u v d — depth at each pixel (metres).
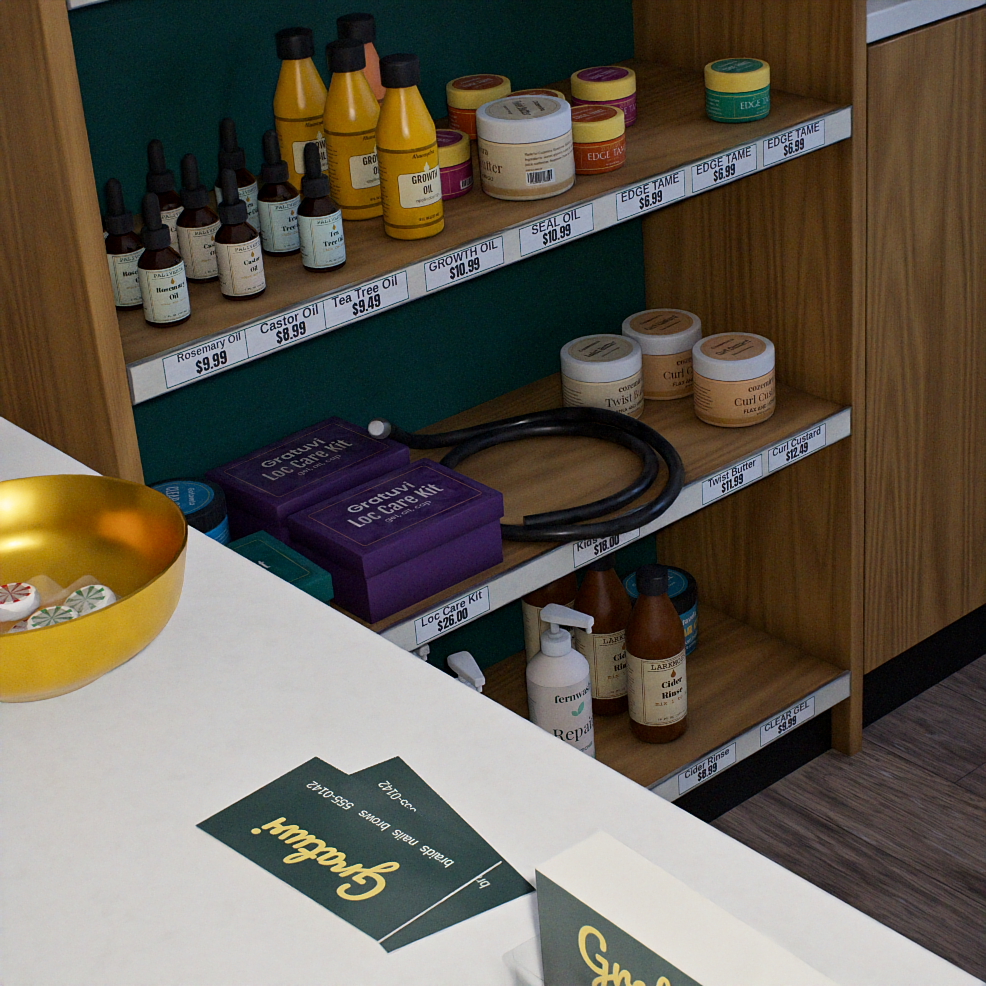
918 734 2.540
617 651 2.370
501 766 0.695
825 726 2.506
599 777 0.685
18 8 1.550
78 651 0.720
